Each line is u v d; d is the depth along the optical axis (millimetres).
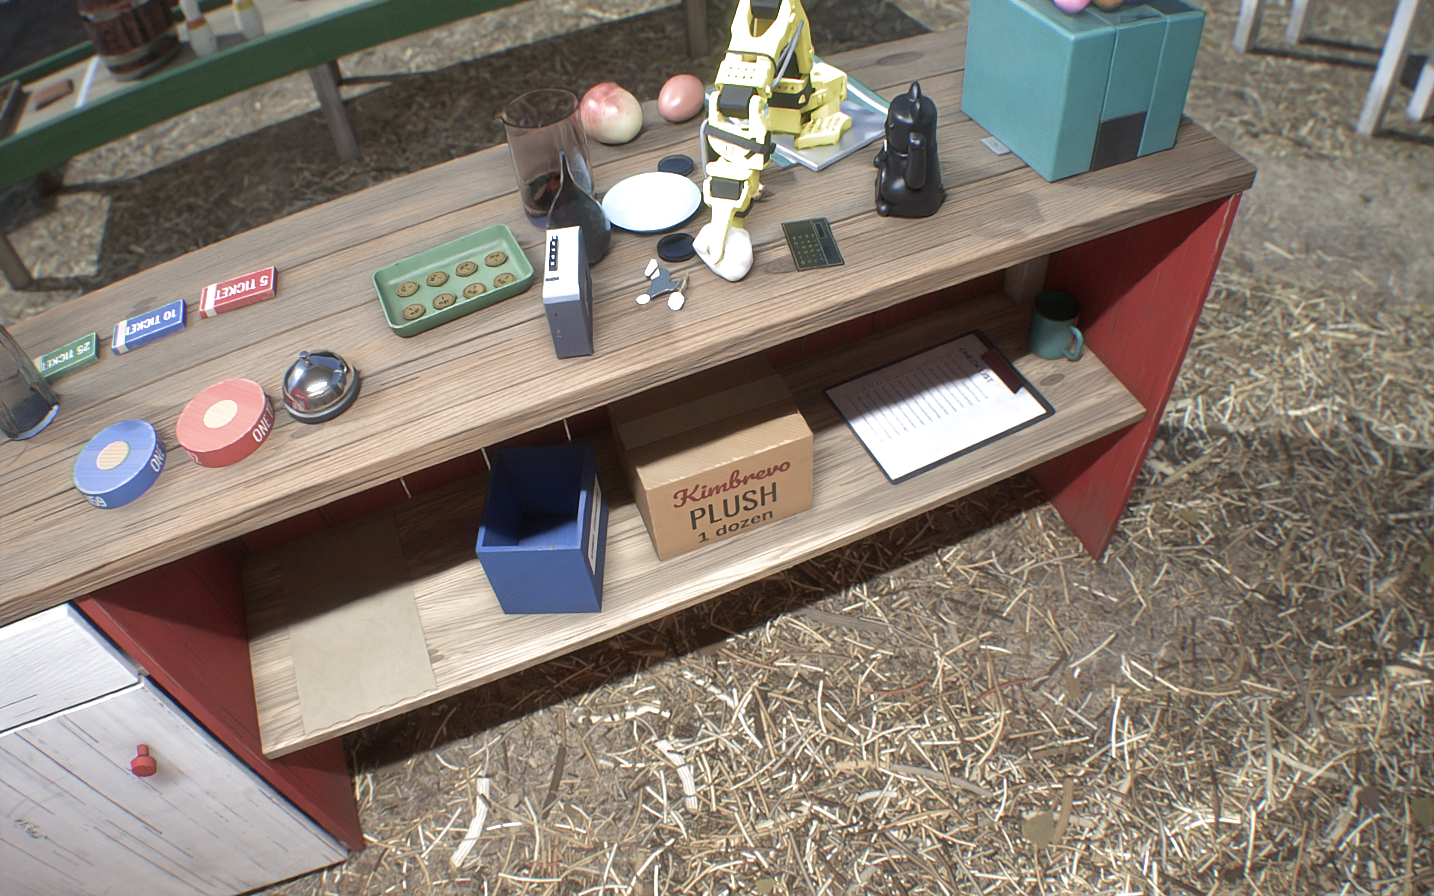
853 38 3275
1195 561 1750
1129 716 1562
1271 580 1699
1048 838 1437
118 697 980
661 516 1295
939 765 1551
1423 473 1814
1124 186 1090
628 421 1326
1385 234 2361
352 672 1290
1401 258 2283
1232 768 1470
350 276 1104
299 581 1400
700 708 1667
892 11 3413
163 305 1116
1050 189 1094
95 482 887
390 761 1641
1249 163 1111
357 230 1168
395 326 994
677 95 1214
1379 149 2649
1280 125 2753
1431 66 2613
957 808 1497
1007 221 1058
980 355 1578
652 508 1276
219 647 1212
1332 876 1314
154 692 1006
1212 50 3113
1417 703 1482
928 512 1897
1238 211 2463
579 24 3555
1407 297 2183
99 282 2766
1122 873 1385
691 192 1119
